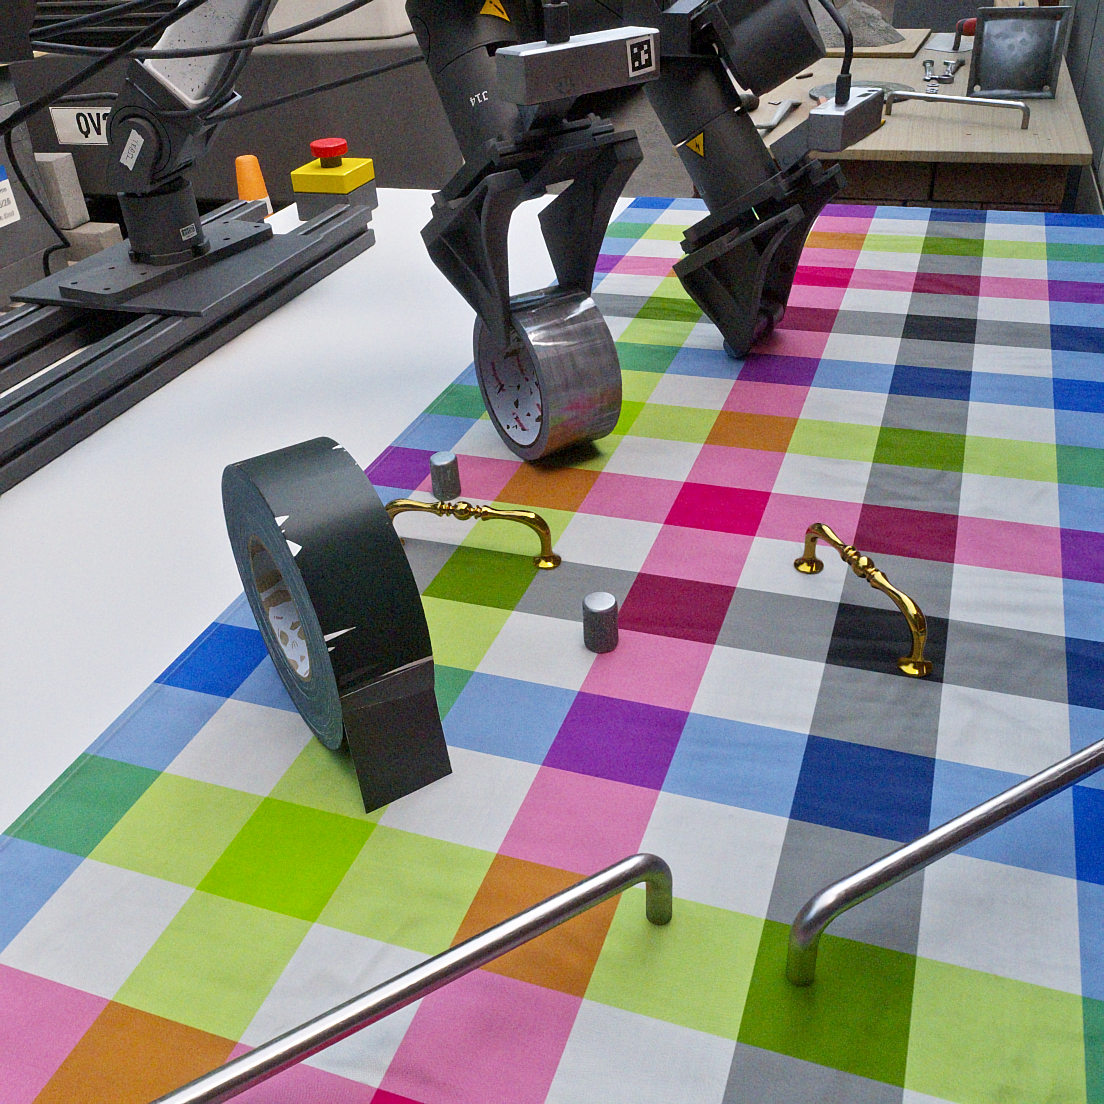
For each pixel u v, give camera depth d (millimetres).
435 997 392
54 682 559
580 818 460
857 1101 351
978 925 404
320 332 948
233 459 756
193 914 429
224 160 3313
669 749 491
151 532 679
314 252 1045
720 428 751
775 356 848
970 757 476
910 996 381
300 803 476
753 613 573
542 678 538
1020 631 547
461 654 558
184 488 725
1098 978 383
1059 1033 367
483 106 629
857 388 792
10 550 671
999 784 462
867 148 1622
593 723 509
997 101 1674
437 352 895
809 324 898
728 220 791
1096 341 837
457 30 626
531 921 373
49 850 462
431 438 764
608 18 659
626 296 977
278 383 861
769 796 464
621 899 423
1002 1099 349
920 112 1800
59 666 570
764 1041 370
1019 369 803
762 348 862
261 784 487
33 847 464
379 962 406
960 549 611
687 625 567
